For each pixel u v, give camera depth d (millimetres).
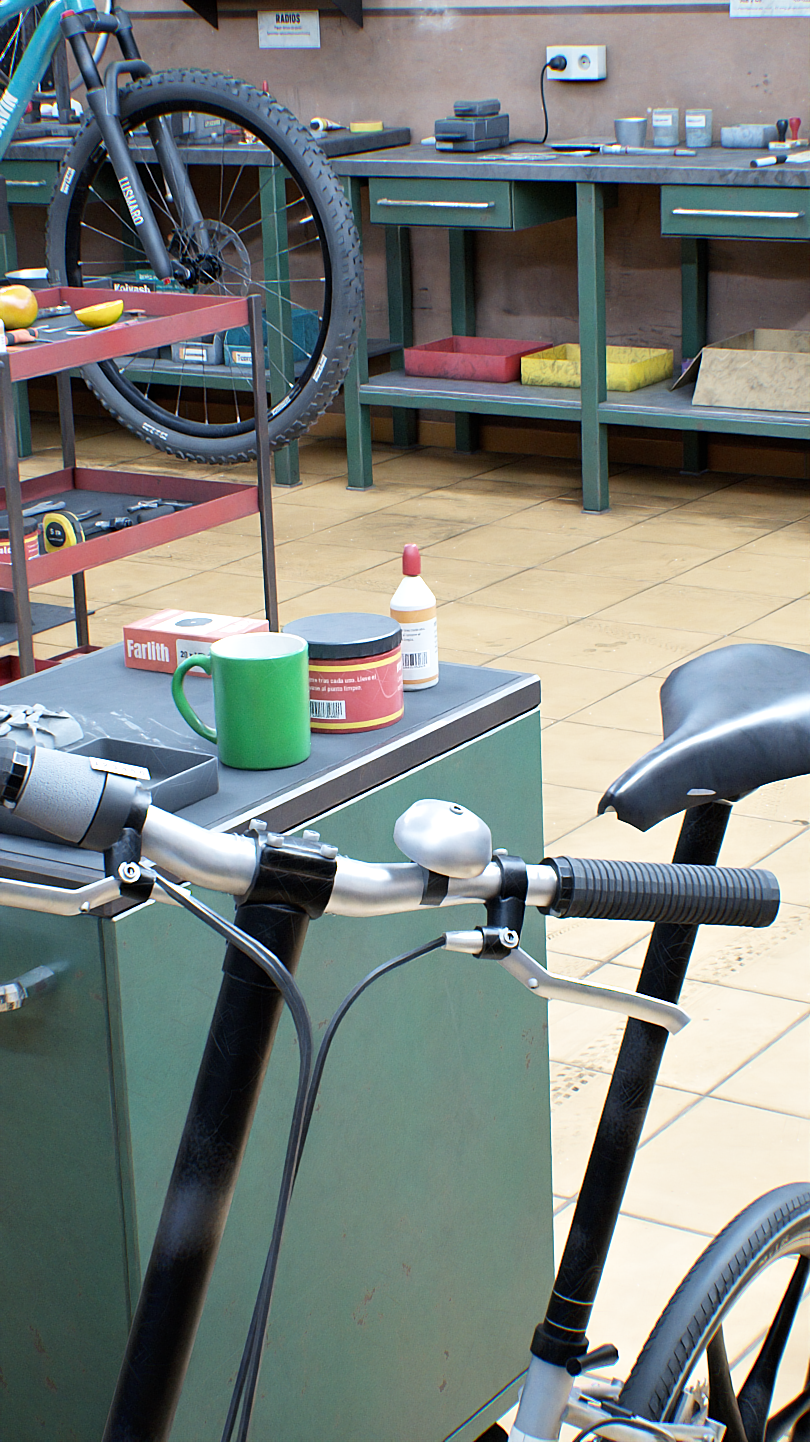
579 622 5857
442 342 7401
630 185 7235
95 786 1369
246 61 7811
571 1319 1901
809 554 6368
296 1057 2203
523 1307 2573
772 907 1524
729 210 6433
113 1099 2032
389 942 2297
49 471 7658
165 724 2341
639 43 7113
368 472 7246
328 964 2224
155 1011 2039
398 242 7596
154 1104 2052
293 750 2208
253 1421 2218
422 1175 2389
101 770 1376
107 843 1376
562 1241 3176
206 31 7861
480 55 7384
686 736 1810
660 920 1506
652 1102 3529
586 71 7168
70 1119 2061
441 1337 2453
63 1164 2078
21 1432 2186
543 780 4825
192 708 2384
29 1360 2158
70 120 7752
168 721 2349
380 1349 2368
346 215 4905
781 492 7027
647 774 1760
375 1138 2318
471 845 1422
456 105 7465
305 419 5061
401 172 6899
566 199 6970
